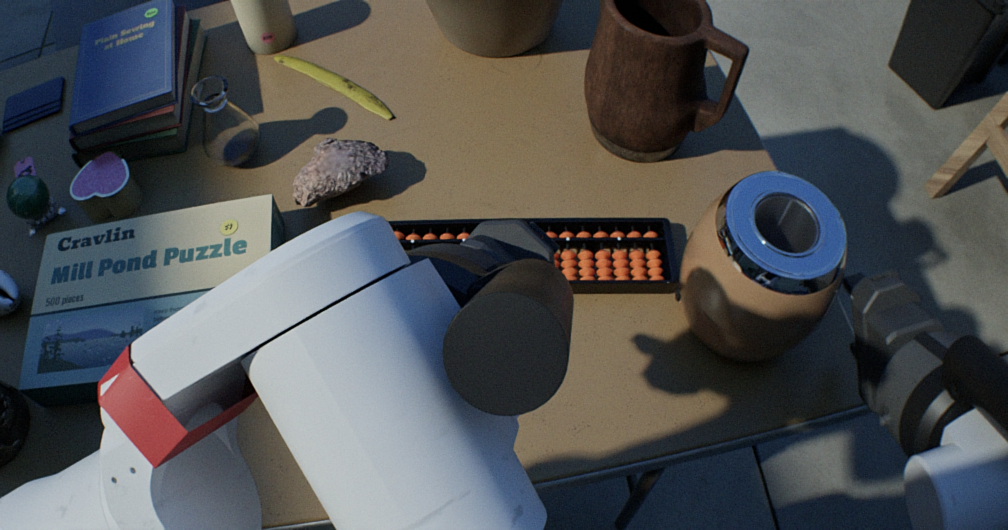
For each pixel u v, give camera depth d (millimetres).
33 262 797
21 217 787
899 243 1406
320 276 202
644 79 618
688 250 566
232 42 921
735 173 701
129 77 797
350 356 202
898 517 1143
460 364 191
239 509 271
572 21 843
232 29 935
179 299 675
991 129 1215
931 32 1427
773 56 1720
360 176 717
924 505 332
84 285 703
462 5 738
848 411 570
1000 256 1338
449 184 749
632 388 615
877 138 1547
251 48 897
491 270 295
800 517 1189
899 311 449
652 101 636
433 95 814
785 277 476
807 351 599
